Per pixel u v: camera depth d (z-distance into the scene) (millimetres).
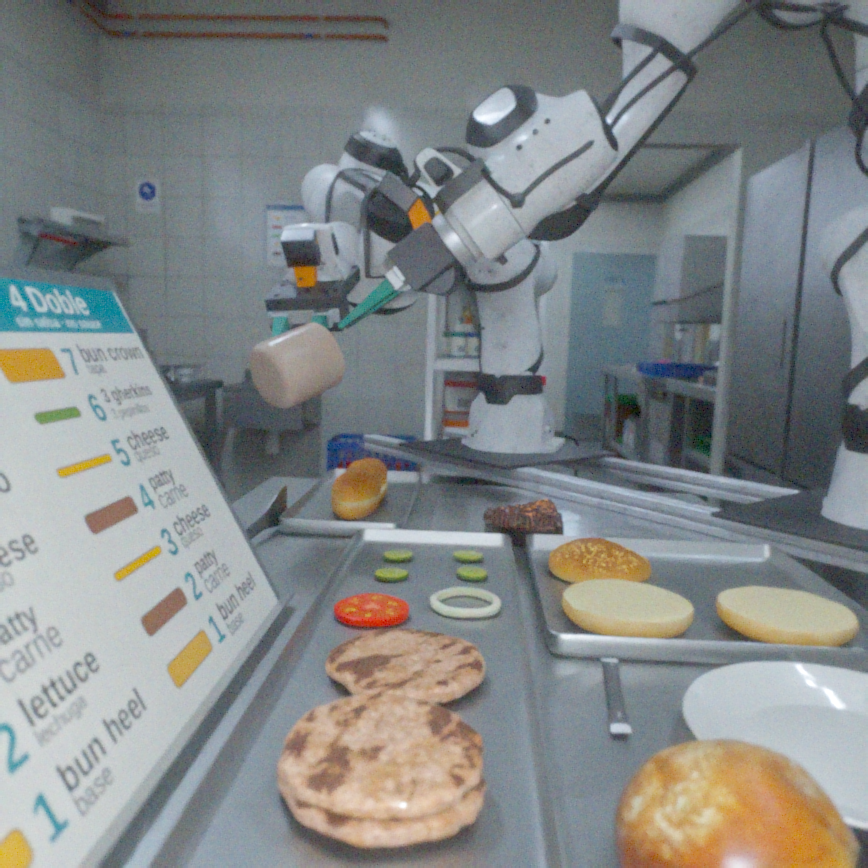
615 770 423
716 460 3797
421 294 3758
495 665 550
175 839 337
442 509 1045
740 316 3584
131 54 3686
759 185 3402
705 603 695
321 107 3667
